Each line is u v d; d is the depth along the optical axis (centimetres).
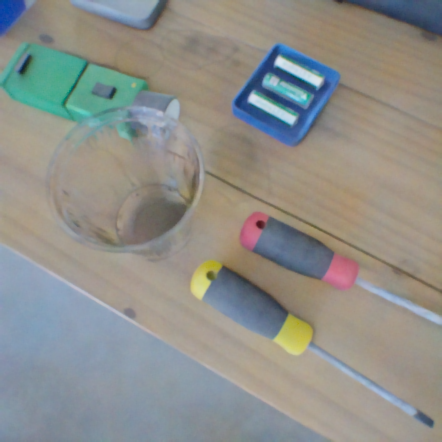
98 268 33.2
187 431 109.9
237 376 30.5
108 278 32.9
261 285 32.6
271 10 41.3
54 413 111.7
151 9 39.3
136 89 35.0
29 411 111.9
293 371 30.5
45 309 120.6
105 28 40.9
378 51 39.6
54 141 36.9
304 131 35.1
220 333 31.5
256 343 31.2
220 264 30.6
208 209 34.7
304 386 30.2
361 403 29.8
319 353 29.6
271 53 38.2
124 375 114.5
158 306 32.2
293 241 30.6
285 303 32.1
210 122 37.3
